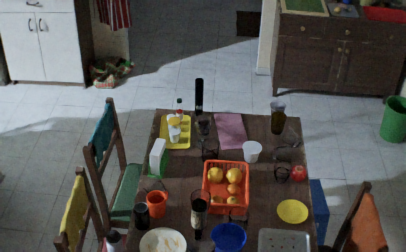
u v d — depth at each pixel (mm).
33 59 3898
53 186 3153
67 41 3768
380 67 3703
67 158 3376
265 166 2265
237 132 2452
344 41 3590
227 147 2358
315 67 3760
